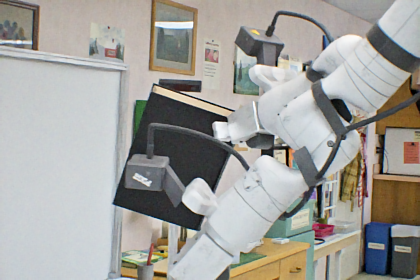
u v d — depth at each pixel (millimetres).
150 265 3160
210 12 4524
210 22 4531
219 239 1007
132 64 3820
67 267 2262
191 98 1377
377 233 7542
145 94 3941
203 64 4475
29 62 2063
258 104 1268
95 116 2348
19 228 2062
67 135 2228
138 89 3881
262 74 1267
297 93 1199
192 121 1360
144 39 3905
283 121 989
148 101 1347
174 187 1018
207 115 1353
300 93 1194
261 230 1005
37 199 2123
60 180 2210
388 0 6064
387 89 946
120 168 2460
